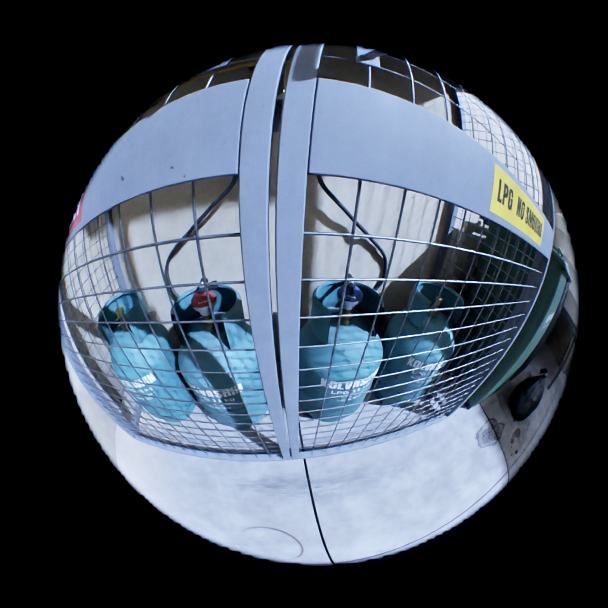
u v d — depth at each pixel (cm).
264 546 25.2
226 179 52.9
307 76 8.4
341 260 77.8
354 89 9.7
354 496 50.3
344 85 9.4
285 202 15.3
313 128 11.9
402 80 33.9
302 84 9.0
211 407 54.6
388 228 73.1
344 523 39.7
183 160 11.0
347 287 54.8
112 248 48.8
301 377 64.3
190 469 49.2
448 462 57.1
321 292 64.0
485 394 70.2
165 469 43.8
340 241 73.2
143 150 8.6
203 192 53.2
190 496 37.9
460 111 38.1
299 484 54.3
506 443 53.1
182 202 52.9
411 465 59.7
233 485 49.2
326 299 67.5
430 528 26.8
